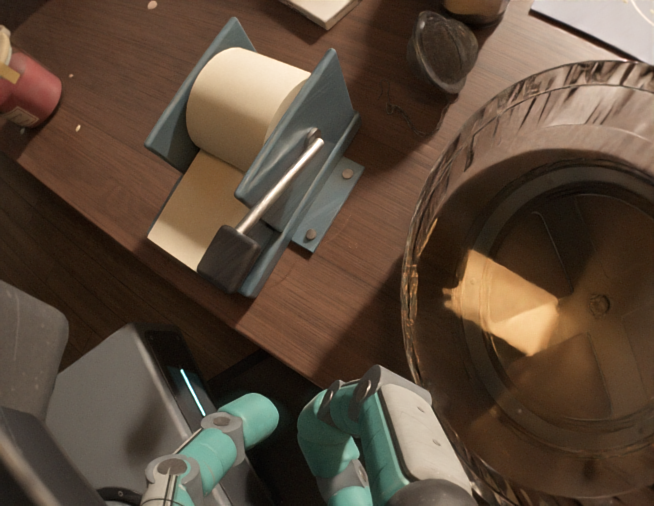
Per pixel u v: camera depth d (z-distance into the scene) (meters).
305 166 0.260
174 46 0.399
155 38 0.408
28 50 0.468
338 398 0.133
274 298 0.329
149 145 0.257
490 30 0.324
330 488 0.146
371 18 0.351
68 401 0.334
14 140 0.439
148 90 0.396
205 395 0.368
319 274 0.324
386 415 0.094
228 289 0.227
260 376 1.002
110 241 1.477
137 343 0.326
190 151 0.296
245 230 0.237
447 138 0.318
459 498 0.064
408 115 0.328
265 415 0.164
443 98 0.324
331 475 0.148
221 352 1.306
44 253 1.554
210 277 0.230
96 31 0.436
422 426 0.088
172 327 0.391
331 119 0.283
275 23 0.374
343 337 0.312
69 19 0.457
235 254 0.229
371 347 0.306
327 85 0.251
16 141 0.438
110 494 0.309
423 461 0.074
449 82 0.303
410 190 0.318
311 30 0.363
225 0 0.395
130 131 0.392
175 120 0.265
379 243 0.317
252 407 0.163
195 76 0.258
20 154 0.431
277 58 0.366
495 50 0.320
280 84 0.240
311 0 0.353
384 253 0.315
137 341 0.327
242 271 0.228
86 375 0.333
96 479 0.316
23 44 0.475
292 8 0.370
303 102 0.238
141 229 0.369
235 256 0.229
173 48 0.399
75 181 0.399
